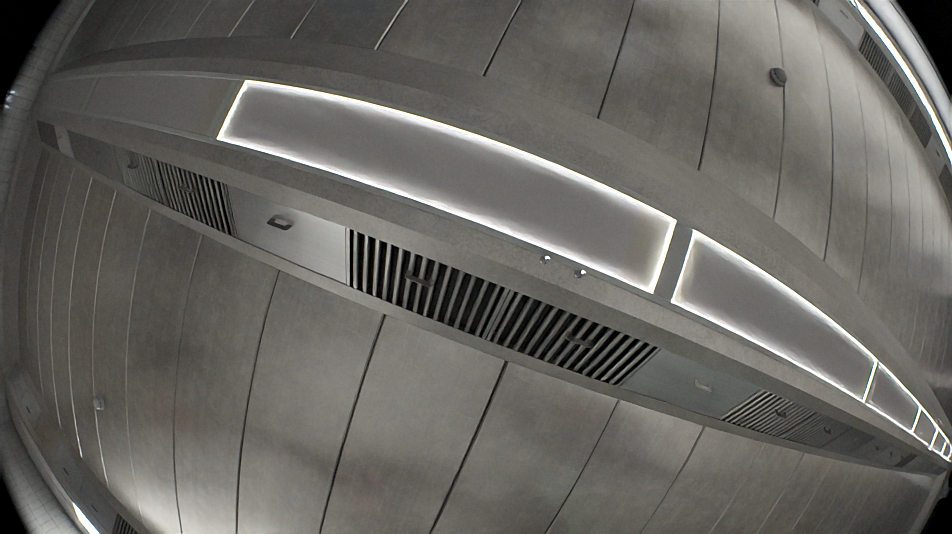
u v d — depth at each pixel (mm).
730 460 1224
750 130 1147
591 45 1137
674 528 1243
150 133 892
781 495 1241
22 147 898
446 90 931
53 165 1155
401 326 1198
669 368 1033
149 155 941
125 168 1038
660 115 1153
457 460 1222
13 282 1146
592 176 889
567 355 1141
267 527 1254
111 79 865
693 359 972
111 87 869
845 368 923
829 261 1171
